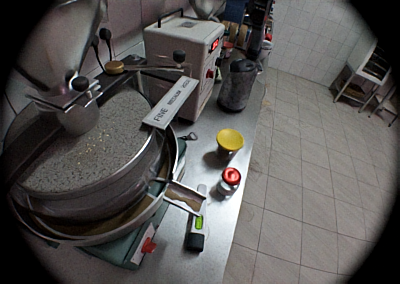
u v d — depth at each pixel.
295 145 1.901
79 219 0.277
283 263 1.134
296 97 2.566
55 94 0.211
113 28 0.592
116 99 0.329
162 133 0.457
